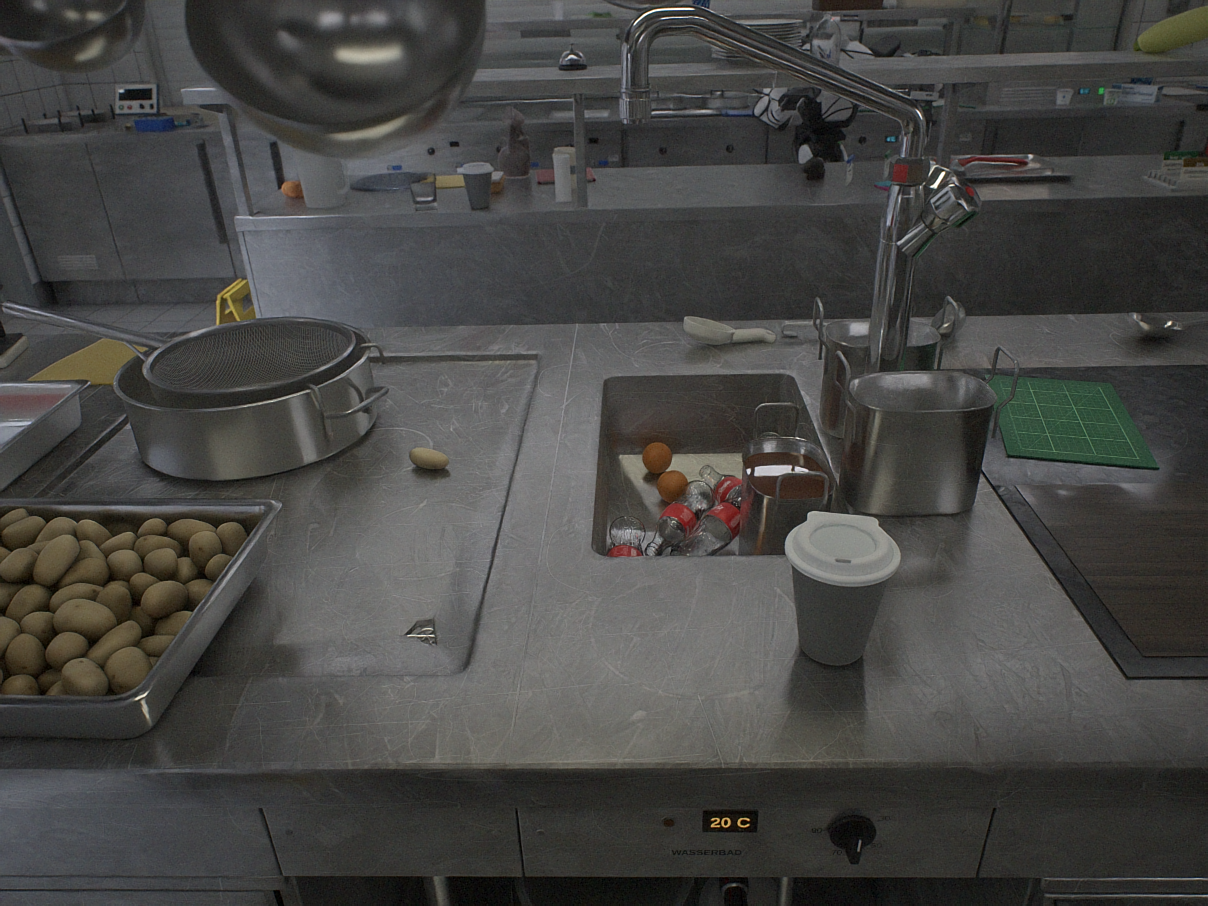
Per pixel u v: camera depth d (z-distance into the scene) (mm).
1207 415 1259
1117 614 880
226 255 4700
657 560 988
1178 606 888
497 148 4404
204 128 4473
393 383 1482
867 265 2730
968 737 748
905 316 1072
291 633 917
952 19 4629
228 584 901
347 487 1180
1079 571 944
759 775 730
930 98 3022
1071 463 1150
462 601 955
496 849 826
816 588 780
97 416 1367
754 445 1171
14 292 4684
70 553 883
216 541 950
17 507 1011
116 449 1297
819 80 908
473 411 1377
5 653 792
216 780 748
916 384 1087
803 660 838
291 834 821
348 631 917
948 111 2531
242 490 1181
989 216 2652
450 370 1525
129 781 751
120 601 860
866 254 2714
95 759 754
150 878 858
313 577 1002
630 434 1499
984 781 727
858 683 809
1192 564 949
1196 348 1480
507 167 3101
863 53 3395
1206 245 2677
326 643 901
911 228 1017
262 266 2777
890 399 1096
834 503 1141
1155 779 722
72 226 4646
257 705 806
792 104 3029
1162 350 1476
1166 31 2449
